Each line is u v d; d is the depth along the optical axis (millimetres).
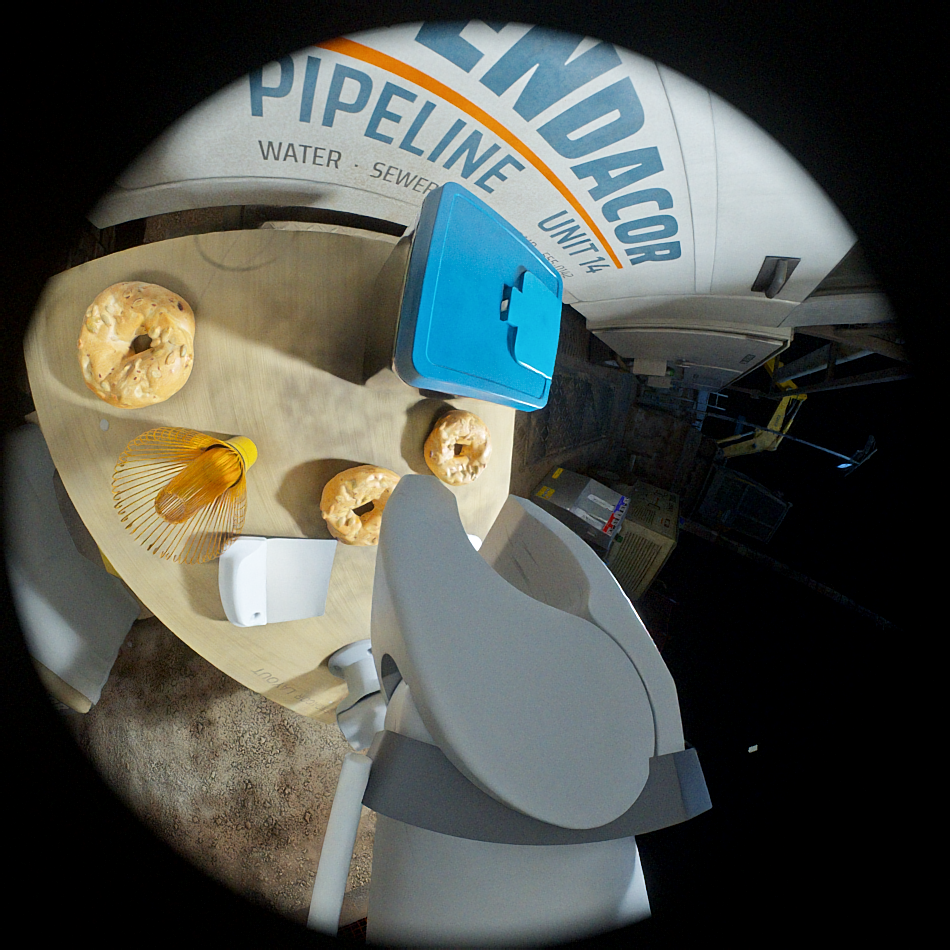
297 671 209
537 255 93
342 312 133
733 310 295
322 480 176
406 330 79
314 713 251
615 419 3098
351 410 172
